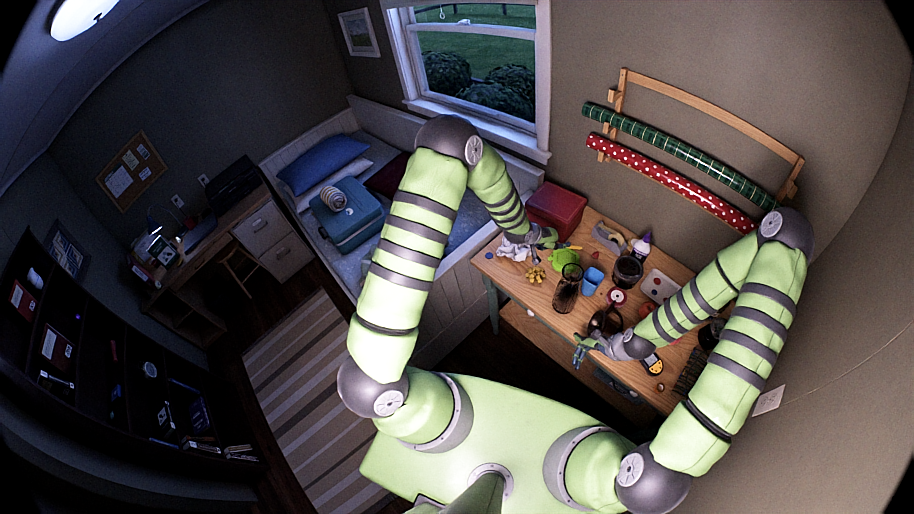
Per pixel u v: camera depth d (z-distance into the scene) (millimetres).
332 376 1707
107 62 620
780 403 382
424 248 405
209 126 1608
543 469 473
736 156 614
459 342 1715
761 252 280
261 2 1332
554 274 1079
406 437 461
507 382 1573
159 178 1470
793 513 129
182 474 811
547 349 1441
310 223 1816
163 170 1462
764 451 333
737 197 681
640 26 600
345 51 1956
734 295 364
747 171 607
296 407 1592
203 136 1610
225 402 1556
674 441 273
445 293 1286
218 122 1648
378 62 1746
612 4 609
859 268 253
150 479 590
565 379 1529
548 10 762
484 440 530
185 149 1544
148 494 528
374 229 1629
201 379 1351
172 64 1127
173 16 908
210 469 957
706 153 697
